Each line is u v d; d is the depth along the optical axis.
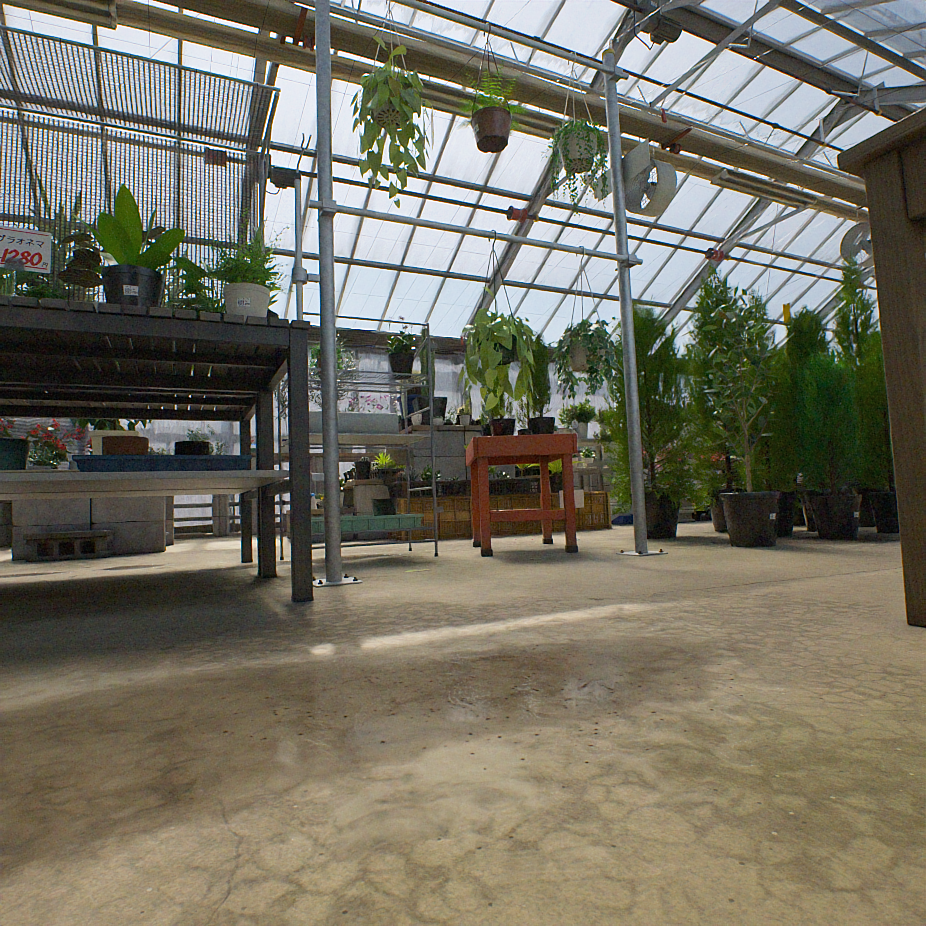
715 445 3.441
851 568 1.628
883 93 6.038
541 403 2.614
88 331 1.307
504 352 2.014
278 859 0.377
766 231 7.993
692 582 1.509
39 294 1.506
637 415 2.330
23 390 2.076
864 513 3.276
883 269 0.966
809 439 2.639
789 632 0.930
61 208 1.885
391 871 0.361
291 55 3.792
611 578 1.651
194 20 3.540
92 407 2.444
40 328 1.269
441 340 7.724
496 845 0.384
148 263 1.479
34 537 3.117
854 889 0.322
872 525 3.249
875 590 1.265
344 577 1.866
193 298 1.904
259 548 2.085
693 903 0.319
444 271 7.222
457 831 0.403
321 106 1.889
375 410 7.478
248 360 1.745
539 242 2.169
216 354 1.708
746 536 2.386
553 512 2.518
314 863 0.371
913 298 0.928
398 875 0.356
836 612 1.061
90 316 1.311
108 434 3.858
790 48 5.774
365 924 0.314
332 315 1.846
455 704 0.662
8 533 5.302
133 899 0.339
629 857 0.364
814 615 1.046
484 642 0.957
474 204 6.230
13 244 1.295
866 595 1.212
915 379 0.925
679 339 9.111
